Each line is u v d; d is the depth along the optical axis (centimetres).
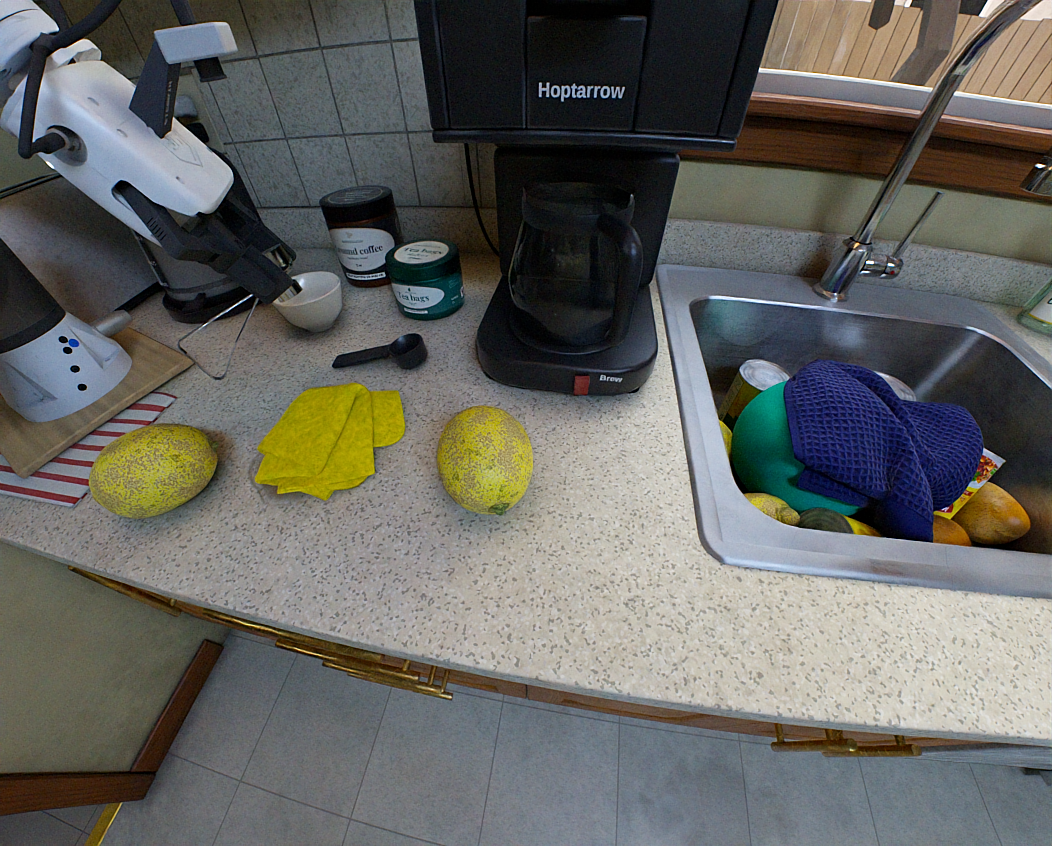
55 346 34.6
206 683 94.9
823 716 20.2
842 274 49.7
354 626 24.3
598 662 22.8
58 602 61.9
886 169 45.2
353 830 75.8
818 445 36.1
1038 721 18.9
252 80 49.9
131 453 25.9
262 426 37.0
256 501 31.0
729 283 55.4
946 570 25.3
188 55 18.6
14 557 55.1
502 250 45.8
